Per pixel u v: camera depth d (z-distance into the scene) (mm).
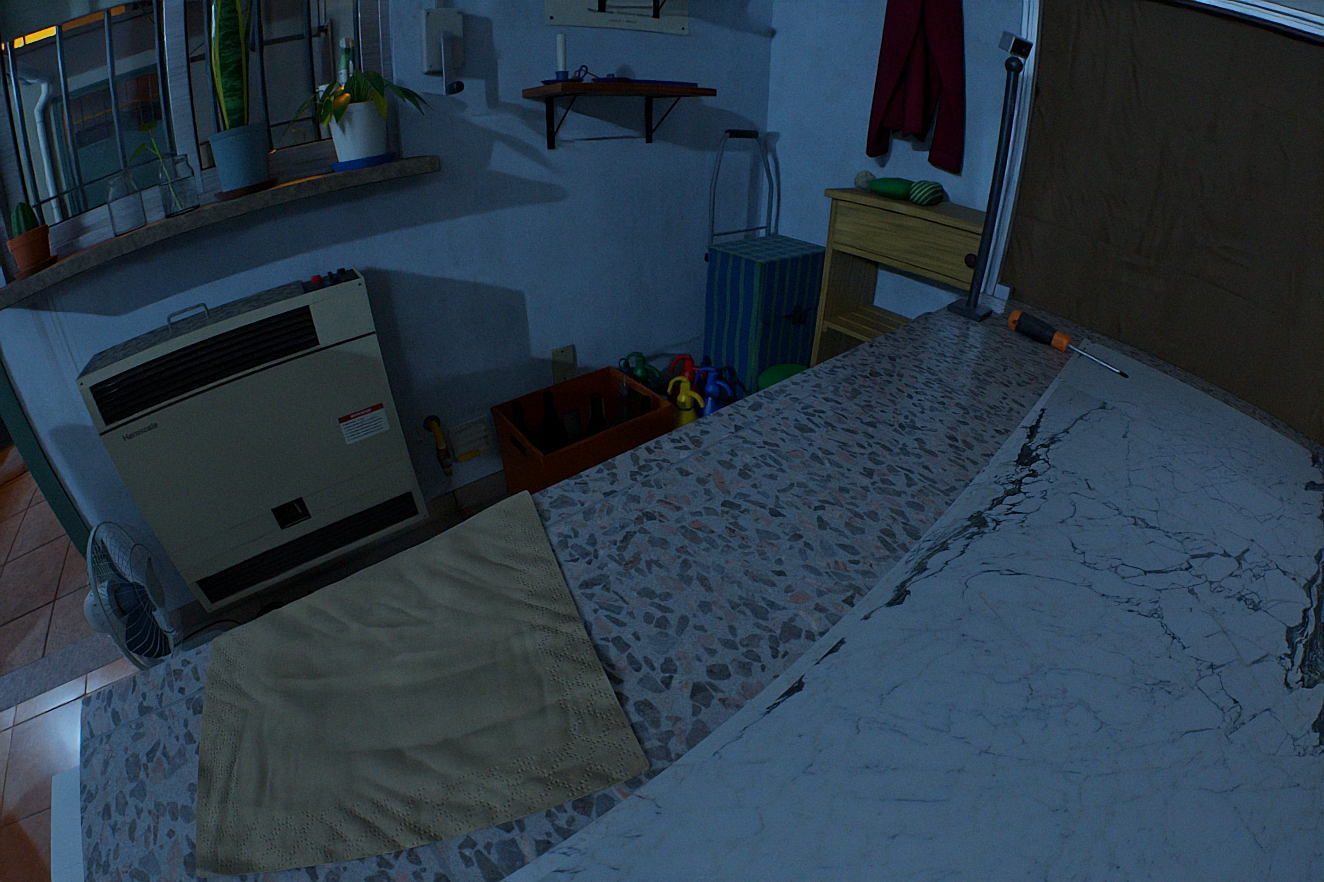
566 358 1480
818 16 1262
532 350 1402
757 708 247
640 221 1441
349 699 236
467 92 979
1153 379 601
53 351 591
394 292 1085
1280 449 446
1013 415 504
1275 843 116
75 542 712
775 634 290
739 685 262
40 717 619
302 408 902
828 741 230
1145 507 368
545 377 1468
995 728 225
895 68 1060
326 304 858
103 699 190
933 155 1170
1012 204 774
